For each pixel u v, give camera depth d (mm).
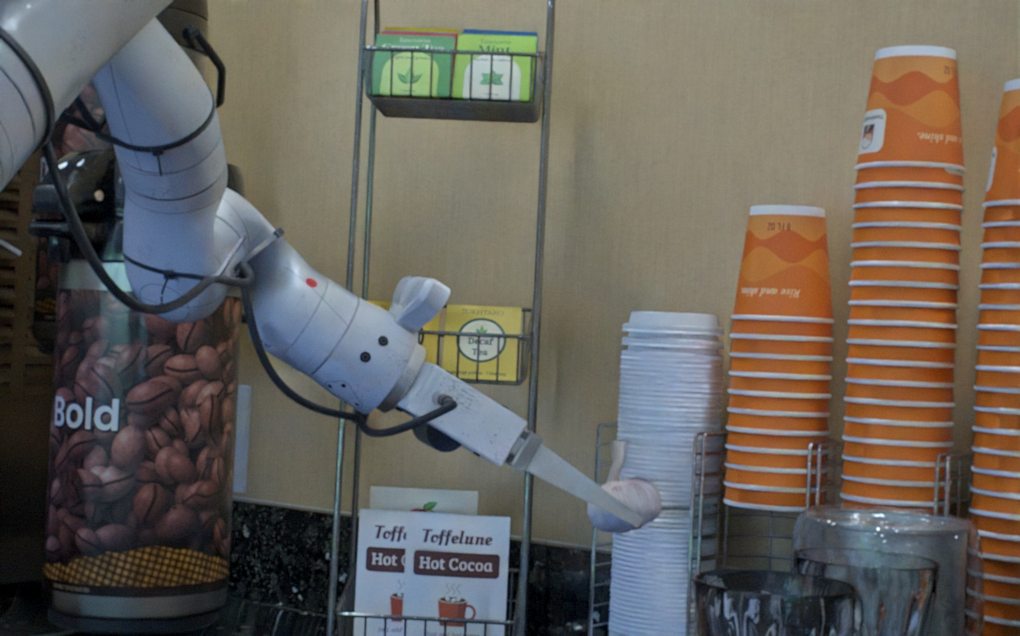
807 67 1365
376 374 1187
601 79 1490
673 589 1312
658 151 1450
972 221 1276
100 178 1317
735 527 1392
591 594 1352
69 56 818
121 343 1322
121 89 1020
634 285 1461
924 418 1196
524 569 1355
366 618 1355
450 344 1371
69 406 1340
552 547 1482
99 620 1329
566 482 1224
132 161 1065
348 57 1680
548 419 1514
